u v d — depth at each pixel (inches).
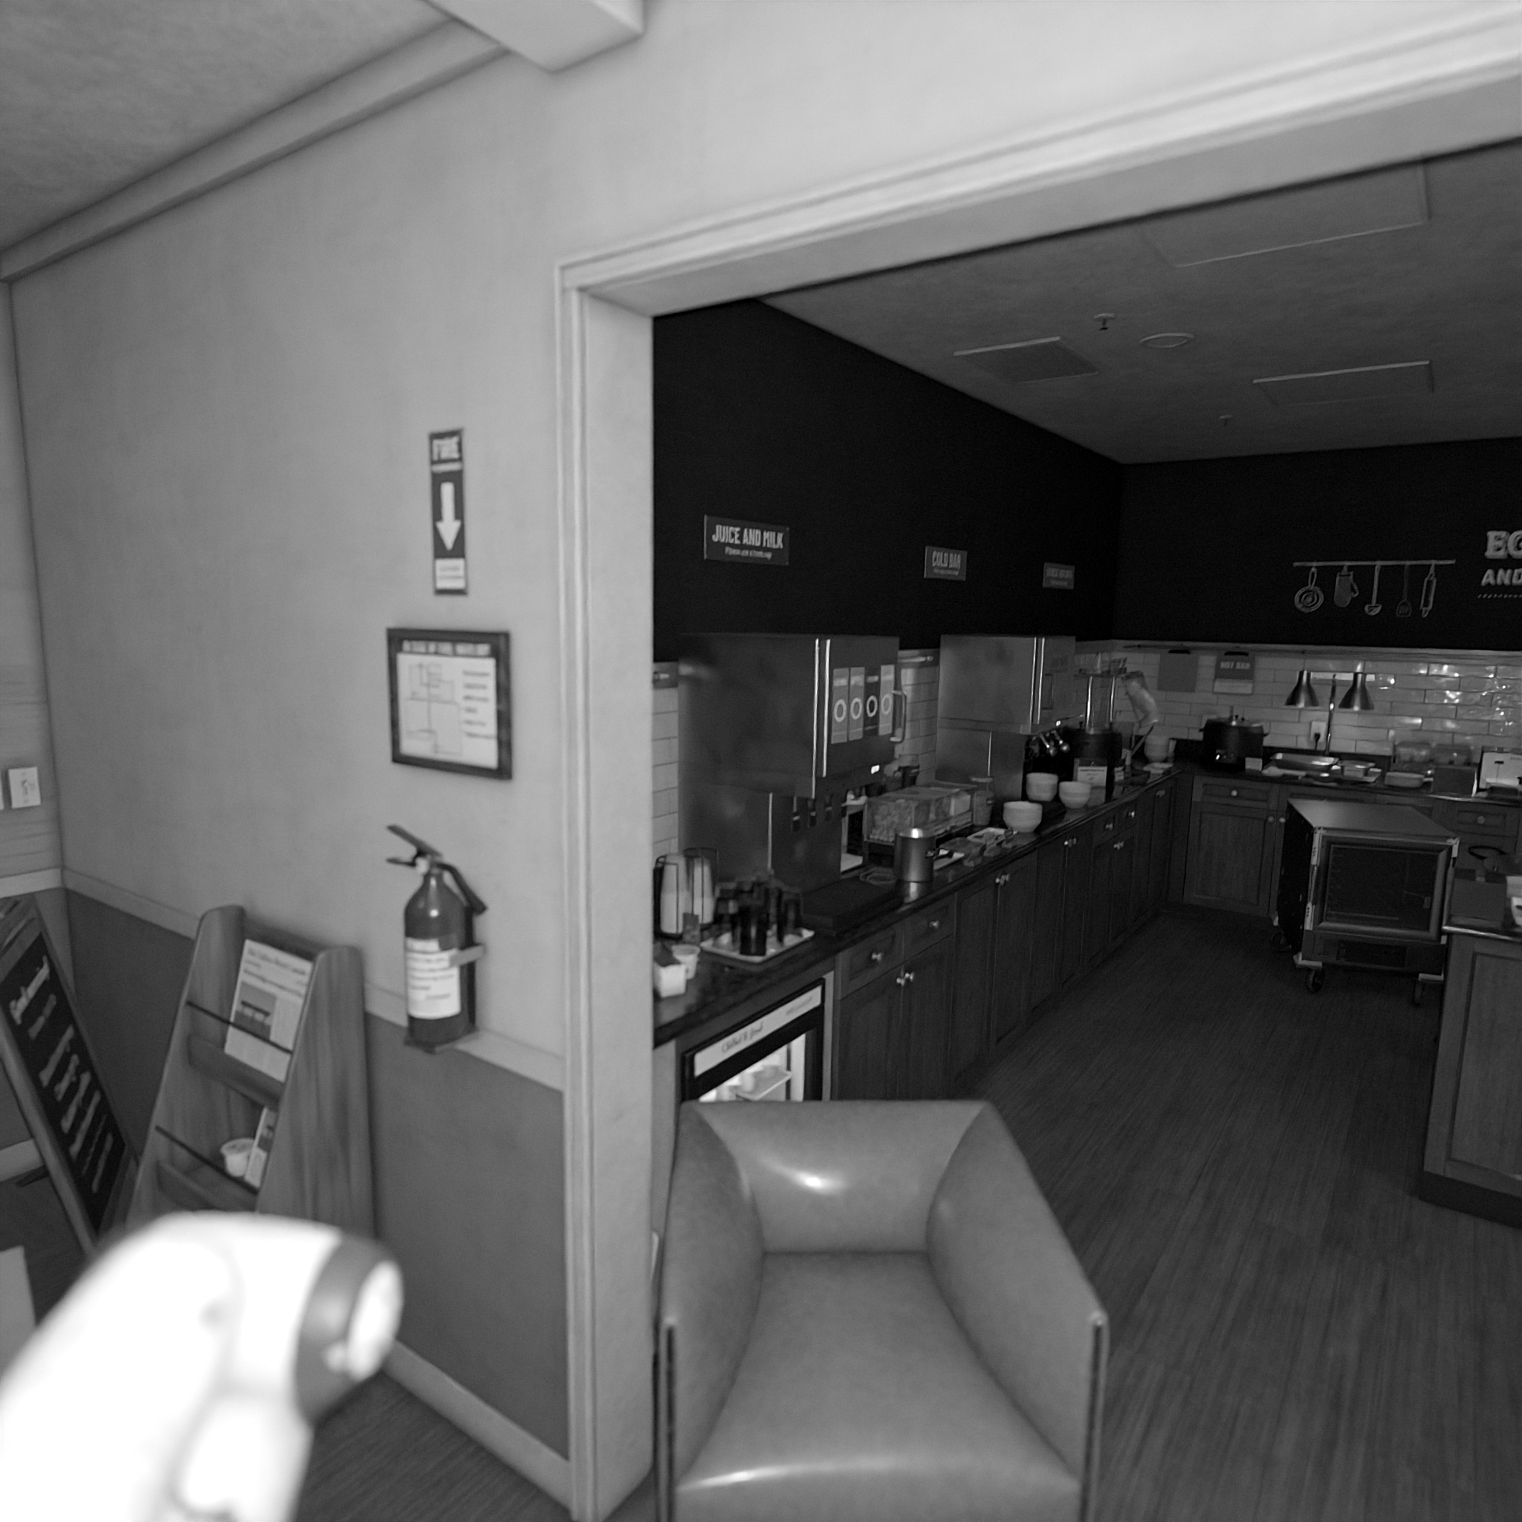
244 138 80.78
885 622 158.70
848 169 51.68
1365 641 226.44
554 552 67.37
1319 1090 149.87
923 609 169.17
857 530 148.71
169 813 104.99
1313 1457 84.21
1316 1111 143.45
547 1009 73.26
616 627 68.42
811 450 136.53
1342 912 199.54
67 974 125.10
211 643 95.71
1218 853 227.33
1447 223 96.68
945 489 171.36
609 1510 77.77
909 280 115.60
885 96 50.05
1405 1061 160.18
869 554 152.35
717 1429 64.28
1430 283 113.92
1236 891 226.04
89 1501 19.72
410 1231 87.38
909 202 49.21
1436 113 39.08
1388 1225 116.67
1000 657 163.87
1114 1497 80.10
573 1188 72.96
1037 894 157.74
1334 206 92.09
